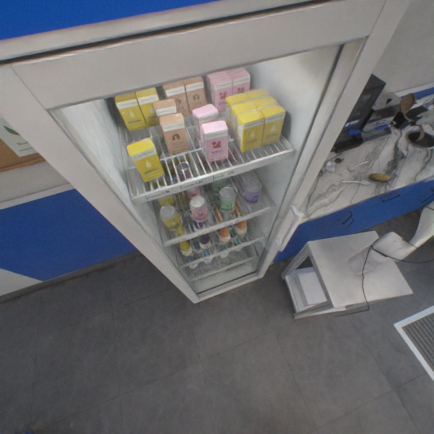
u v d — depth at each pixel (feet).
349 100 1.452
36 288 6.112
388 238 2.799
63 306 5.938
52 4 0.673
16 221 3.929
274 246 3.722
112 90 0.919
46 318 5.796
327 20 0.985
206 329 5.487
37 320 5.780
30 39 0.722
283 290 5.900
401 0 1.025
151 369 5.099
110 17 0.741
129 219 1.695
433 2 3.233
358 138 4.626
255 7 0.863
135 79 0.915
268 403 4.686
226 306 5.751
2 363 5.298
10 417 4.757
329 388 4.772
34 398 4.912
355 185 4.026
